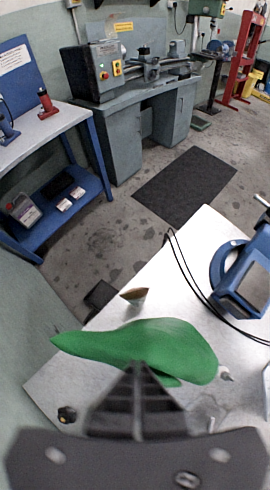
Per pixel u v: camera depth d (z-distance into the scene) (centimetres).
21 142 74.9
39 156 129.2
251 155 179.4
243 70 192.9
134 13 73.1
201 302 38.8
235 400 29.5
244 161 175.1
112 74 80.8
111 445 5.2
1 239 93.3
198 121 199.4
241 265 29.9
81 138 147.7
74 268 138.5
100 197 162.7
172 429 6.3
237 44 133.2
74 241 147.3
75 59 65.0
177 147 185.3
